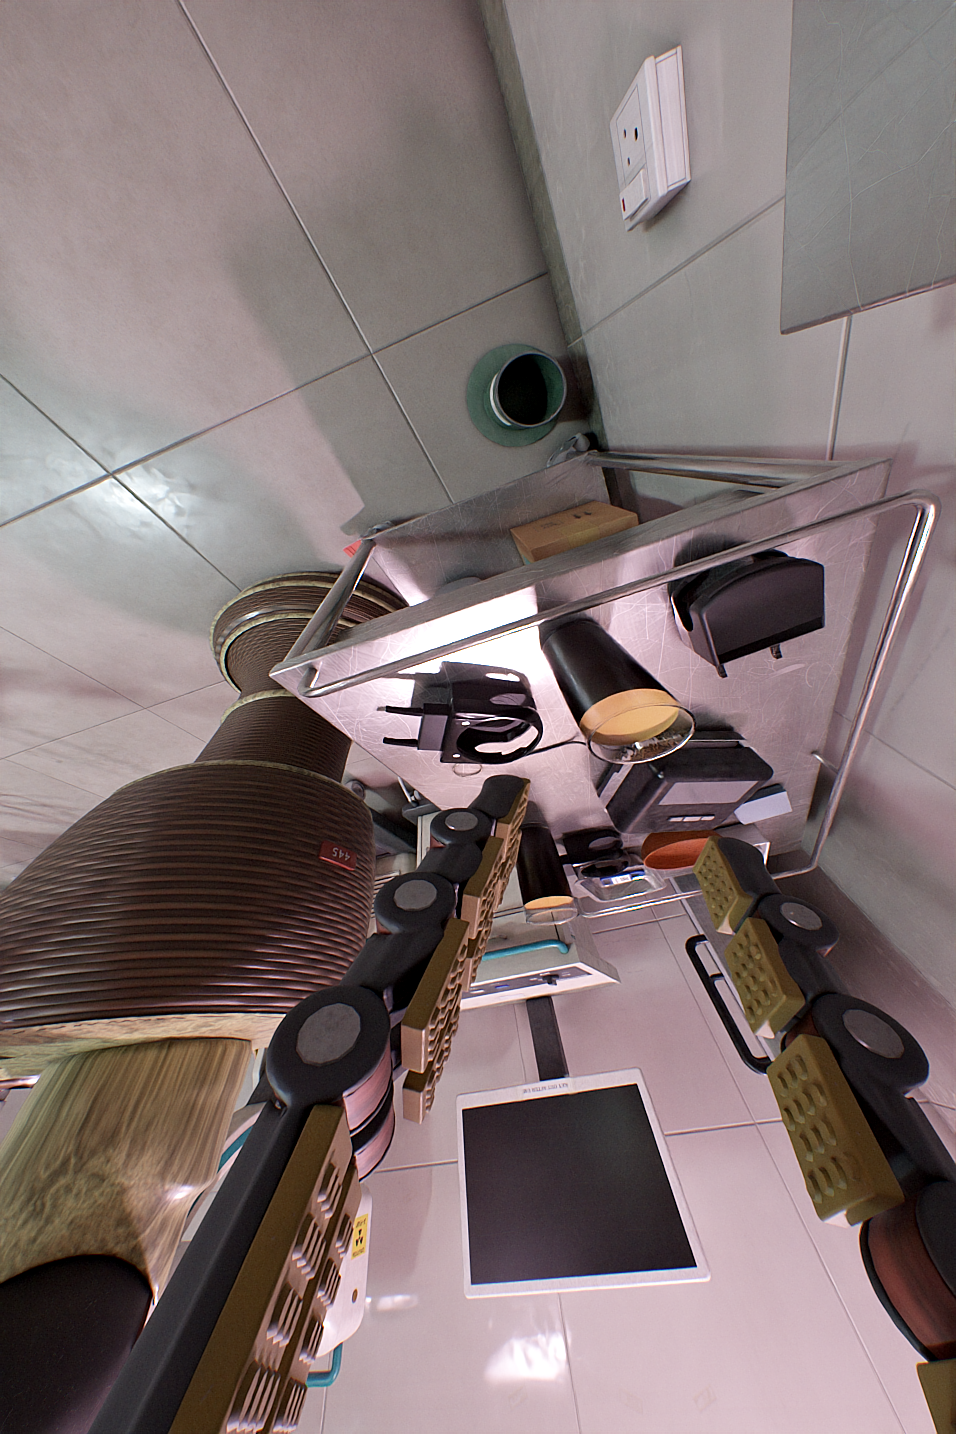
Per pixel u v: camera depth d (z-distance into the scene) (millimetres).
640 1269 829
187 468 855
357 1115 54
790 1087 69
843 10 84
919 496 230
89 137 563
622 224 481
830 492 268
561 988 1255
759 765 403
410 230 655
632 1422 823
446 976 63
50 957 327
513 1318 962
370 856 577
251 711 744
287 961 387
